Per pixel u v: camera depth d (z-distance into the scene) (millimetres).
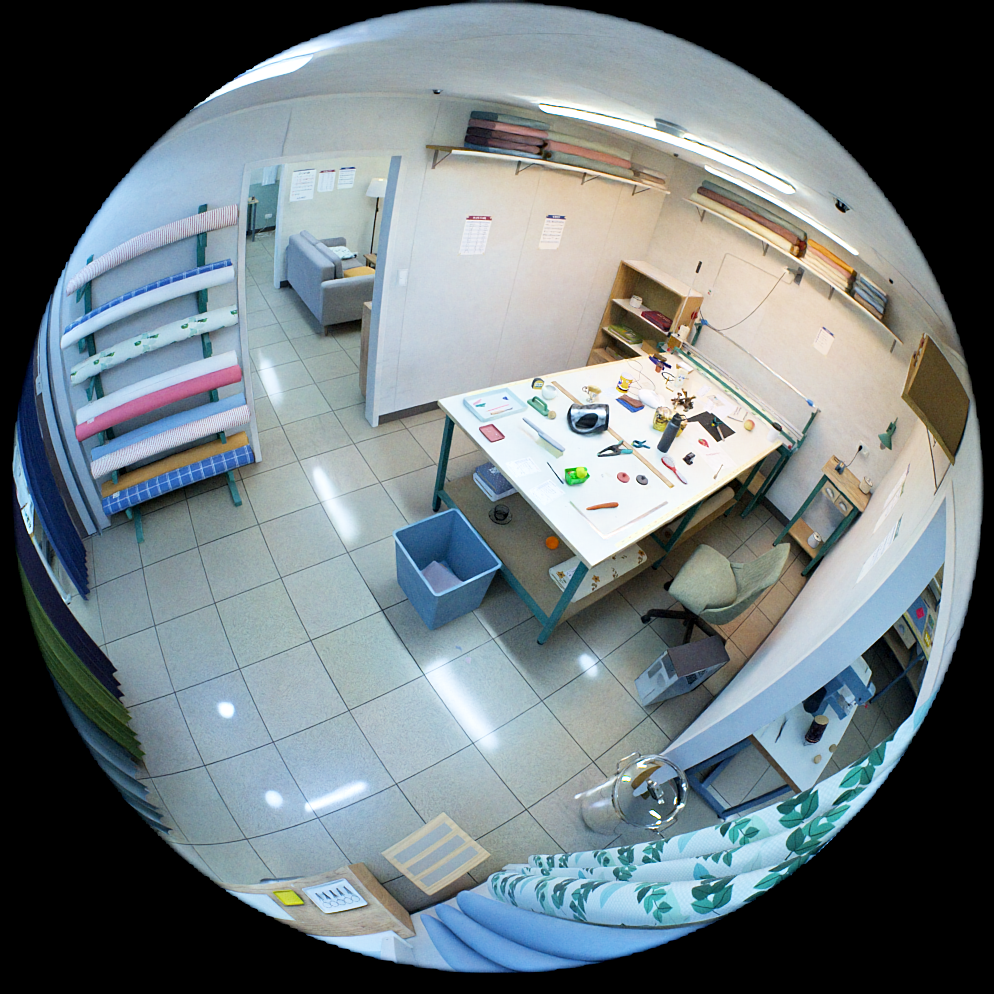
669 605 2944
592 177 3068
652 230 3874
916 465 1531
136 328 1887
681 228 3644
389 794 1828
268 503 2884
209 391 2456
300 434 3396
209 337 2284
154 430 2233
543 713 2291
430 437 3650
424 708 2195
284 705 2018
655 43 214
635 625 2790
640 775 1682
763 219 2774
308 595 2501
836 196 594
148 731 1606
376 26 247
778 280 3099
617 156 2816
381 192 4785
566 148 2513
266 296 4963
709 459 2712
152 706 1726
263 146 1660
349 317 4426
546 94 1122
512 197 2861
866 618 1034
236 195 1792
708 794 1964
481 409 2575
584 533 2086
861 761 216
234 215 1748
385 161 4740
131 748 1366
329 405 3699
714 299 3683
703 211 3380
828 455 3237
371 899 896
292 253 4618
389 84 1262
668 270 3949
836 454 3167
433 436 3665
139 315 1852
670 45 198
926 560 816
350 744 1968
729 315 3622
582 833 1818
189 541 2523
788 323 3181
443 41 409
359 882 939
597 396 2930
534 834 1794
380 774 1893
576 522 2124
